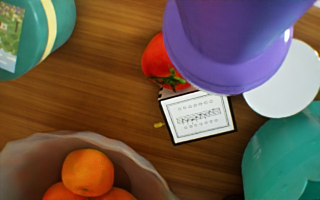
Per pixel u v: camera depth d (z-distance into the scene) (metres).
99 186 0.296
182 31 0.082
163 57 0.226
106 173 0.301
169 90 0.275
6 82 0.315
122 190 0.334
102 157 0.307
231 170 0.343
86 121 0.329
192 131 0.271
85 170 0.289
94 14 0.268
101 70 0.296
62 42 0.265
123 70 0.294
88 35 0.279
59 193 0.327
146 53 0.237
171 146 0.334
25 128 0.345
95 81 0.303
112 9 0.264
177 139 0.277
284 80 0.231
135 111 0.316
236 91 0.092
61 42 0.260
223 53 0.065
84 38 0.281
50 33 0.215
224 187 0.358
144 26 0.269
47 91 0.315
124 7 0.262
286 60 0.222
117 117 0.322
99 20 0.270
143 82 0.298
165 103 0.260
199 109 0.259
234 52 0.062
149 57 0.233
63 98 0.317
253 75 0.080
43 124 0.338
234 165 0.339
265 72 0.080
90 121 0.329
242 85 0.083
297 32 0.255
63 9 0.237
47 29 0.208
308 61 0.220
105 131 0.333
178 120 0.267
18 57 0.205
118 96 0.309
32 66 0.215
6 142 0.361
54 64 0.298
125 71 0.294
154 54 0.230
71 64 0.296
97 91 0.309
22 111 0.333
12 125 0.345
